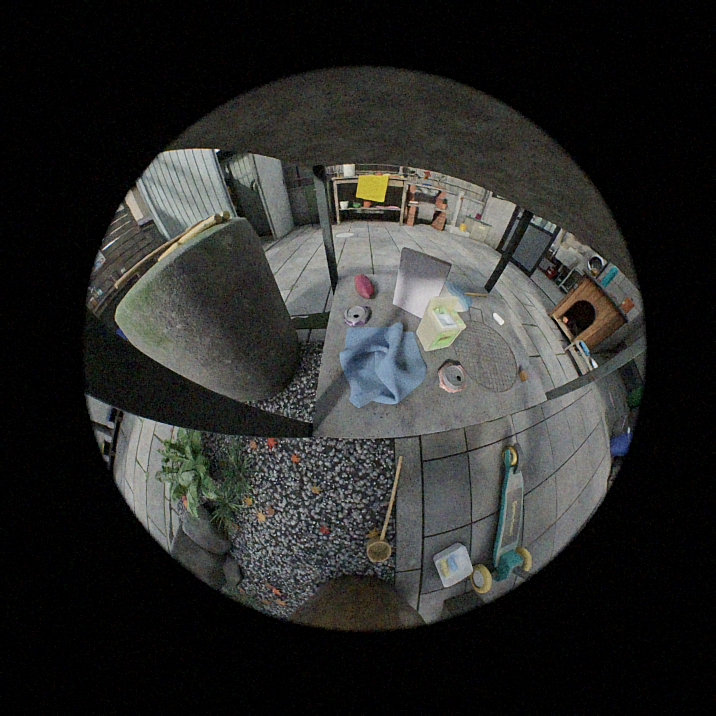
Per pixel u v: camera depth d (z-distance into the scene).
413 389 0.304
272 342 0.388
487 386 0.304
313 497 0.331
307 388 0.552
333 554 0.209
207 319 0.192
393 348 0.305
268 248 1.630
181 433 0.279
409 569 0.161
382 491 0.345
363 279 0.460
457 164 0.135
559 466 0.234
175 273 0.109
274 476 0.358
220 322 0.219
